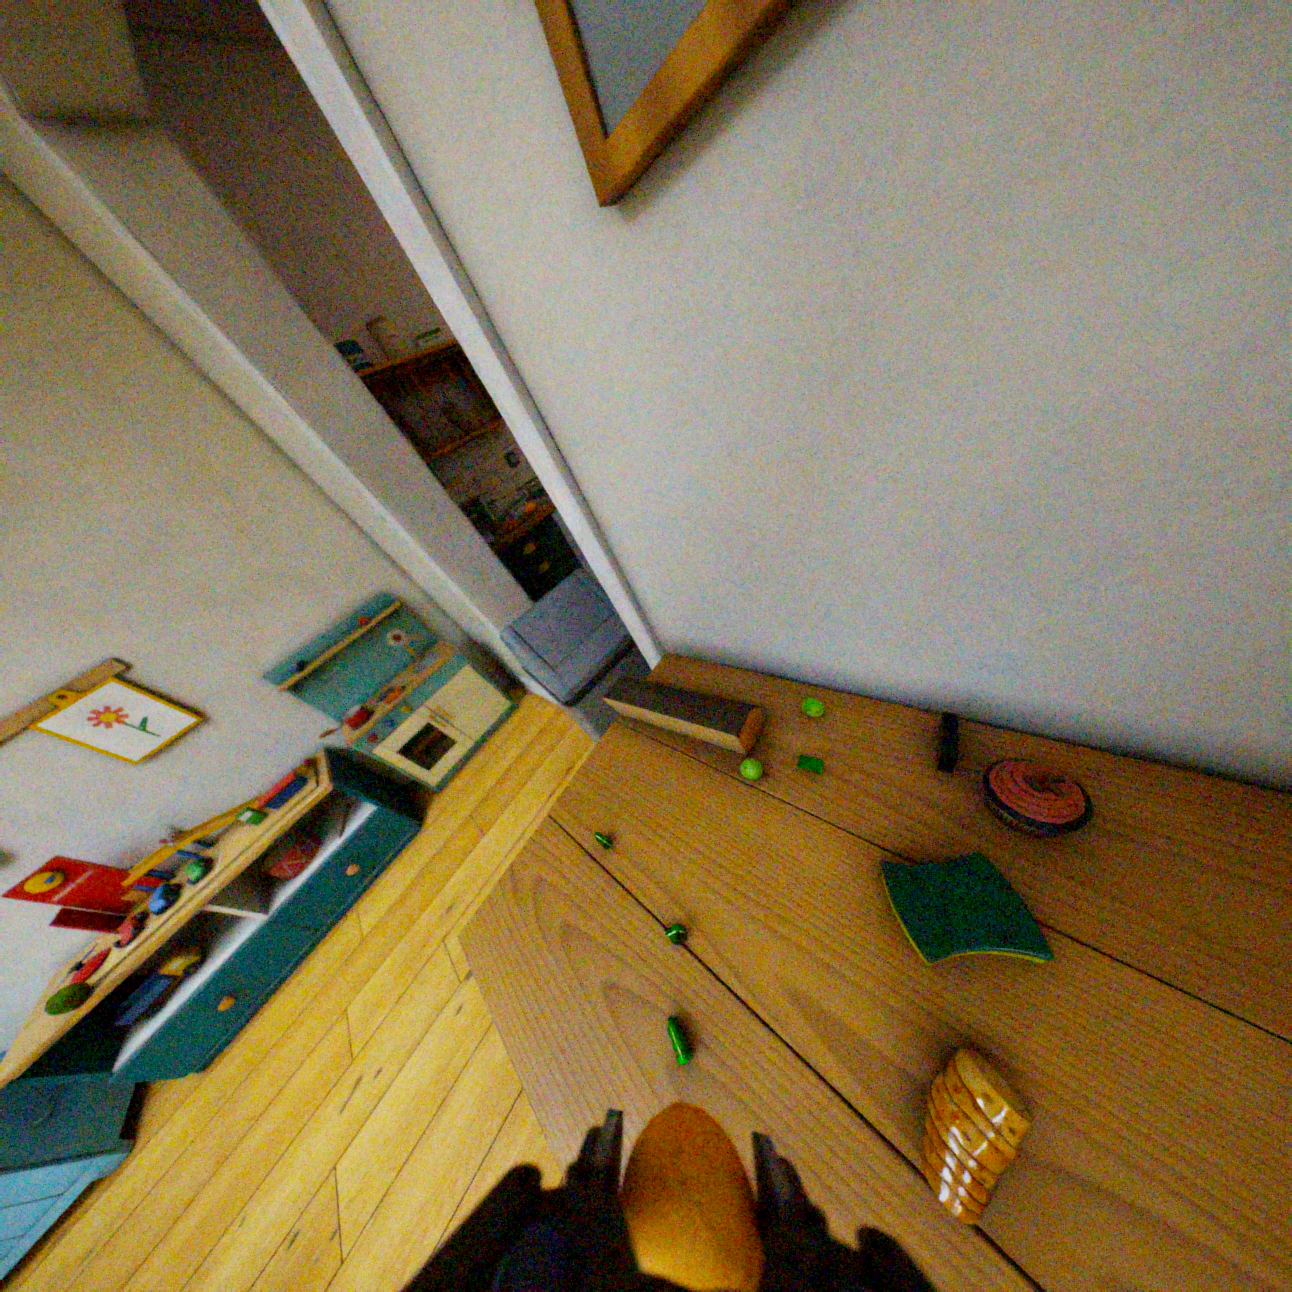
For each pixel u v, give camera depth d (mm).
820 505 324
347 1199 851
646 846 430
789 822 384
